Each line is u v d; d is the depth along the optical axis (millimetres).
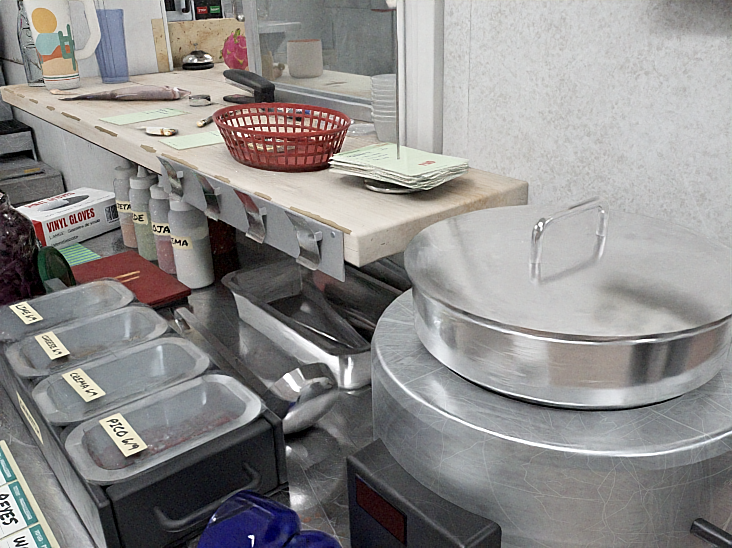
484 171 818
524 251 504
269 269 1072
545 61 714
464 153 839
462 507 455
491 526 441
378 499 484
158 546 616
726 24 568
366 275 1020
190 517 588
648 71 631
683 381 432
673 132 628
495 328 425
